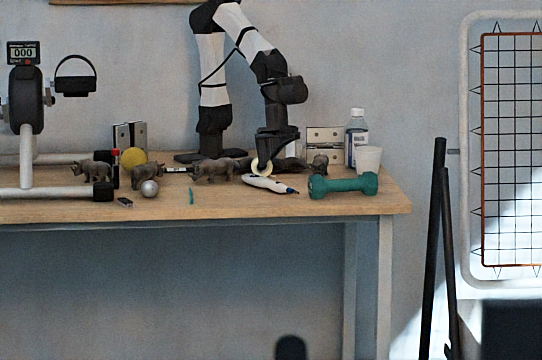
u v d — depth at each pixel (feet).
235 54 13.408
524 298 4.424
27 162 11.750
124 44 13.272
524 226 14.142
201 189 12.162
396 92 13.667
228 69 13.435
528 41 13.686
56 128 13.395
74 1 13.062
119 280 13.824
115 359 14.016
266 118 12.488
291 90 12.248
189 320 14.001
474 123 13.827
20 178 11.728
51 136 13.408
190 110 13.492
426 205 13.978
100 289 13.825
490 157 13.929
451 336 12.602
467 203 12.954
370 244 14.013
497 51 12.924
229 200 11.831
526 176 14.017
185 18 13.274
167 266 13.842
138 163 12.543
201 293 13.947
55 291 13.781
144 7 13.208
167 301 13.929
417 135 13.794
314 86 13.565
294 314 14.105
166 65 13.362
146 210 11.533
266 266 13.952
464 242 12.978
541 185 14.057
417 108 13.728
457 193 13.982
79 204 11.692
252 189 12.170
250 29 12.569
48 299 13.793
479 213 14.058
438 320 14.287
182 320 13.993
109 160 12.813
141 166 12.146
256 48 12.445
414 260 14.104
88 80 11.781
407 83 13.657
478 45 13.642
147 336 13.994
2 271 13.675
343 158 13.046
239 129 13.588
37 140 13.403
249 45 12.513
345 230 13.648
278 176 12.597
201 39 12.898
